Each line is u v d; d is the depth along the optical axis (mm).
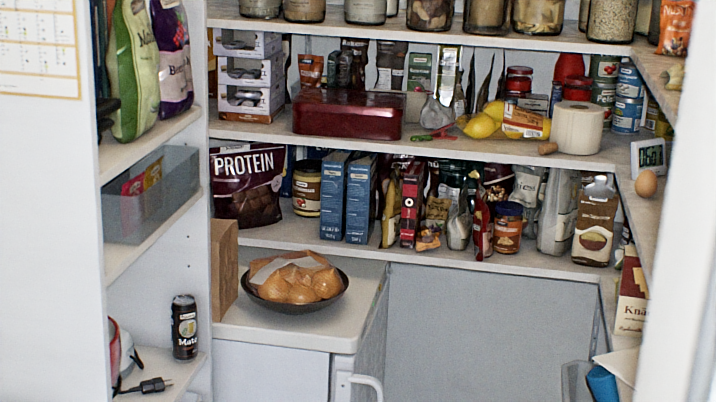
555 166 1961
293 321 1935
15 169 1296
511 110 2081
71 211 1302
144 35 1455
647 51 1809
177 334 1825
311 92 2132
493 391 2587
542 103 2135
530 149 2019
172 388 1759
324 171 2096
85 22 1209
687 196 541
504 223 2084
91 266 1325
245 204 2166
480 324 2527
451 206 2231
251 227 2205
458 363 2578
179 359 1843
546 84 2284
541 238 2113
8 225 1327
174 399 1723
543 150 1971
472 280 2489
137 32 1432
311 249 2125
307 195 2266
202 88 1709
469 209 2230
